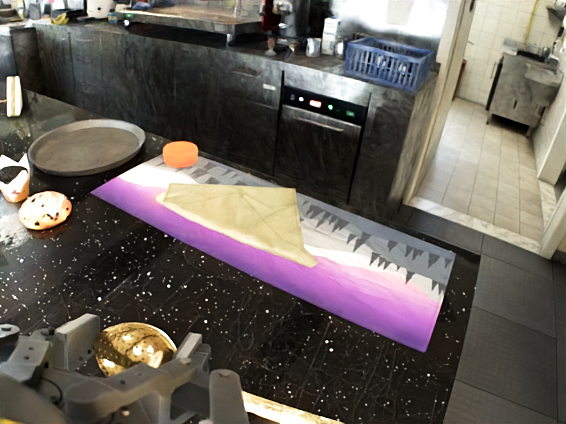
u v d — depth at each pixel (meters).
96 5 2.676
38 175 0.790
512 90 4.047
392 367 0.496
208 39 2.203
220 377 0.151
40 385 0.116
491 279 2.066
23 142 0.915
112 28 2.428
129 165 0.864
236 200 0.784
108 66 2.494
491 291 1.983
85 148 0.905
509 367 1.564
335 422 0.197
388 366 0.497
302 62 1.891
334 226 0.750
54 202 0.661
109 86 2.581
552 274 2.146
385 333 0.544
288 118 2.012
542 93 3.537
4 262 0.562
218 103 2.184
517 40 4.488
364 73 1.750
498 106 4.214
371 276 0.643
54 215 0.647
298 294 0.593
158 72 2.295
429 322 0.567
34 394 0.076
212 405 0.127
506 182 3.131
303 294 0.595
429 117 2.276
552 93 3.476
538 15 4.211
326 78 1.784
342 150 1.948
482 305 1.889
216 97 2.170
